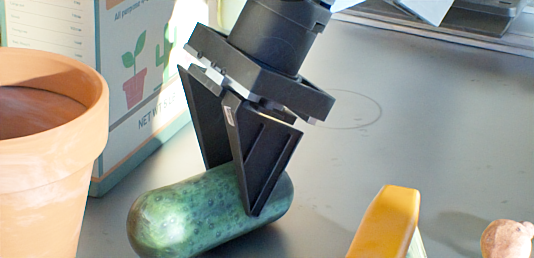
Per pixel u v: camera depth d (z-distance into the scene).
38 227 0.698
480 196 0.904
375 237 0.724
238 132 0.754
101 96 0.709
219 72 0.767
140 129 0.914
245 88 0.742
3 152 0.649
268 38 0.763
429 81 1.111
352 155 0.960
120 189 0.889
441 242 0.838
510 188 0.919
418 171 0.938
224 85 0.760
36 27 0.830
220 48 0.778
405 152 0.969
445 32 1.211
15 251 0.700
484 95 1.086
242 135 0.774
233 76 0.756
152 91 0.920
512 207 0.890
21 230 0.692
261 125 0.777
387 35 1.220
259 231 0.841
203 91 0.813
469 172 0.941
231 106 0.748
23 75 0.780
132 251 0.808
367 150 0.969
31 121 0.783
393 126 1.015
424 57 1.168
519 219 0.874
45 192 0.685
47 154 0.664
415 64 1.149
